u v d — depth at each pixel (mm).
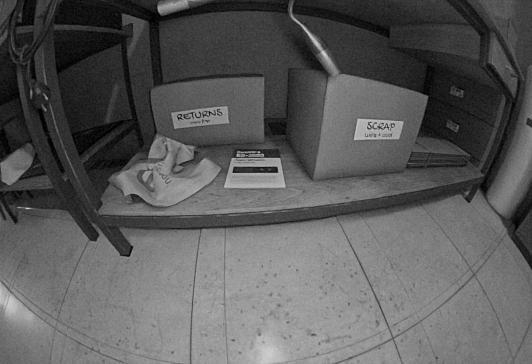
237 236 583
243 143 684
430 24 376
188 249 525
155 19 554
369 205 455
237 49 793
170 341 281
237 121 633
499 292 204
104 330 242
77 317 231
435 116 960
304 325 344
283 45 807
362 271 461
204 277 450
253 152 617
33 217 464
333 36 788
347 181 494
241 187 457
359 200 444
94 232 483
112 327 260
